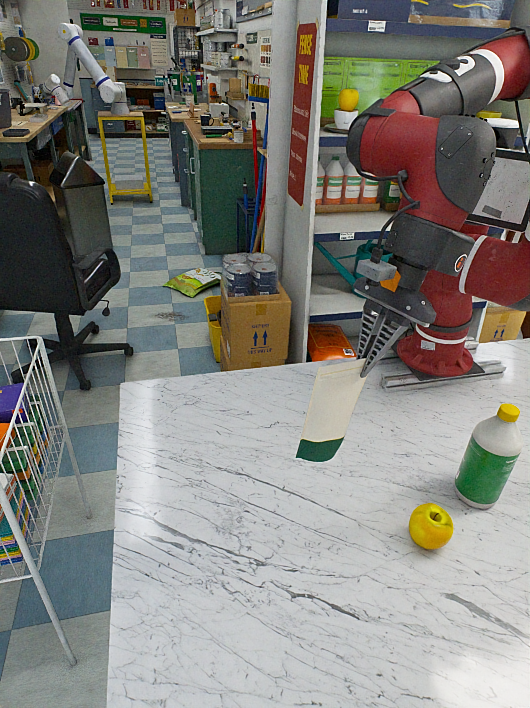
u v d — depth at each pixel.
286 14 1.721
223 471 0.986
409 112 0.650
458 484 0.937
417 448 1.064
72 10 8.202
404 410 1.177
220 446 1.049
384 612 0.747
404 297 0.606
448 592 0.779
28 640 1.368
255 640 0.705
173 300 3.253
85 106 9.033
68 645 1.262
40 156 5.232
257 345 2.061
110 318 3.008
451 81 0.684
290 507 0.914
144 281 3.502
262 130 3.794
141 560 0.809
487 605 0.762
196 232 4.484
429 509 0.831
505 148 0.982
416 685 0.661
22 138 3.455
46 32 6.193
